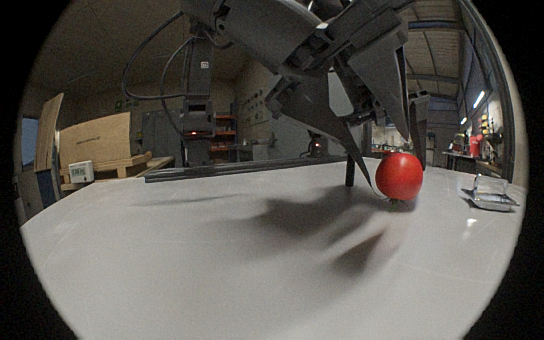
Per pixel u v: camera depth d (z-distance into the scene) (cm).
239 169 35.4
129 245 7.4
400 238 8.2
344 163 47.8
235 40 7.8
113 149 49.2
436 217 8.7
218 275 7.0
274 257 8.8
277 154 144.3
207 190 22.9
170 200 17.9
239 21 6.2
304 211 15.6
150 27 94.4
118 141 50.4
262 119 205.6
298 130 117.5
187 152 30.0
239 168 35.1
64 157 27.5
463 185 13.2
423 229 8.0
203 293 5.4
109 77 151.0
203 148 30.9
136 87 233.5
